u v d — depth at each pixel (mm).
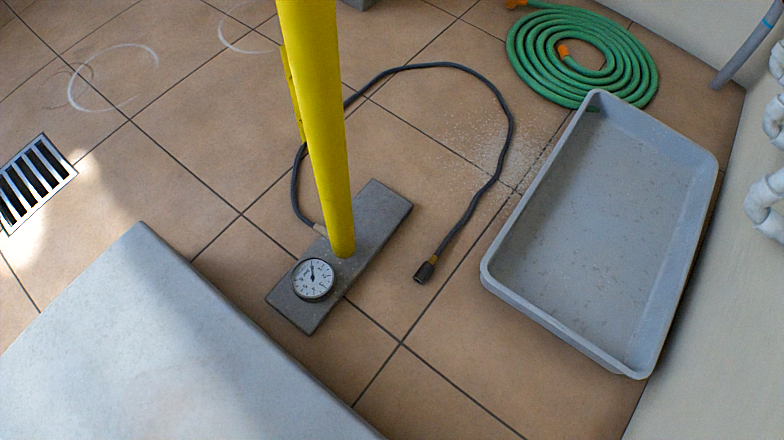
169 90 682
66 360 363
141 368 365
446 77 715
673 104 715
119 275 406
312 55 227
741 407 306
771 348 313
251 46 737
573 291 537
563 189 611
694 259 569
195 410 352
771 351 311
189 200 584
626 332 513
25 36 758
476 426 462
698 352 426
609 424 464
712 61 771
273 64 716
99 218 566
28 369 356
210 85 689
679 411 390
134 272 409
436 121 668
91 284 400
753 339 348
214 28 760
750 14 645
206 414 351
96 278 403
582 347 482
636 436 432
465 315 522
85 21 774
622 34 780
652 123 630
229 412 353
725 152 669
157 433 340
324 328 508
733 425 301
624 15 835
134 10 788
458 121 670
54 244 544
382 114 671
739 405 310
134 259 415
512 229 573
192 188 594
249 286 529
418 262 553
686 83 746
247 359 375
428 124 664
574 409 472
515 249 562
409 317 518
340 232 455
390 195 581
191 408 352
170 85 688
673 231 585
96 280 402
